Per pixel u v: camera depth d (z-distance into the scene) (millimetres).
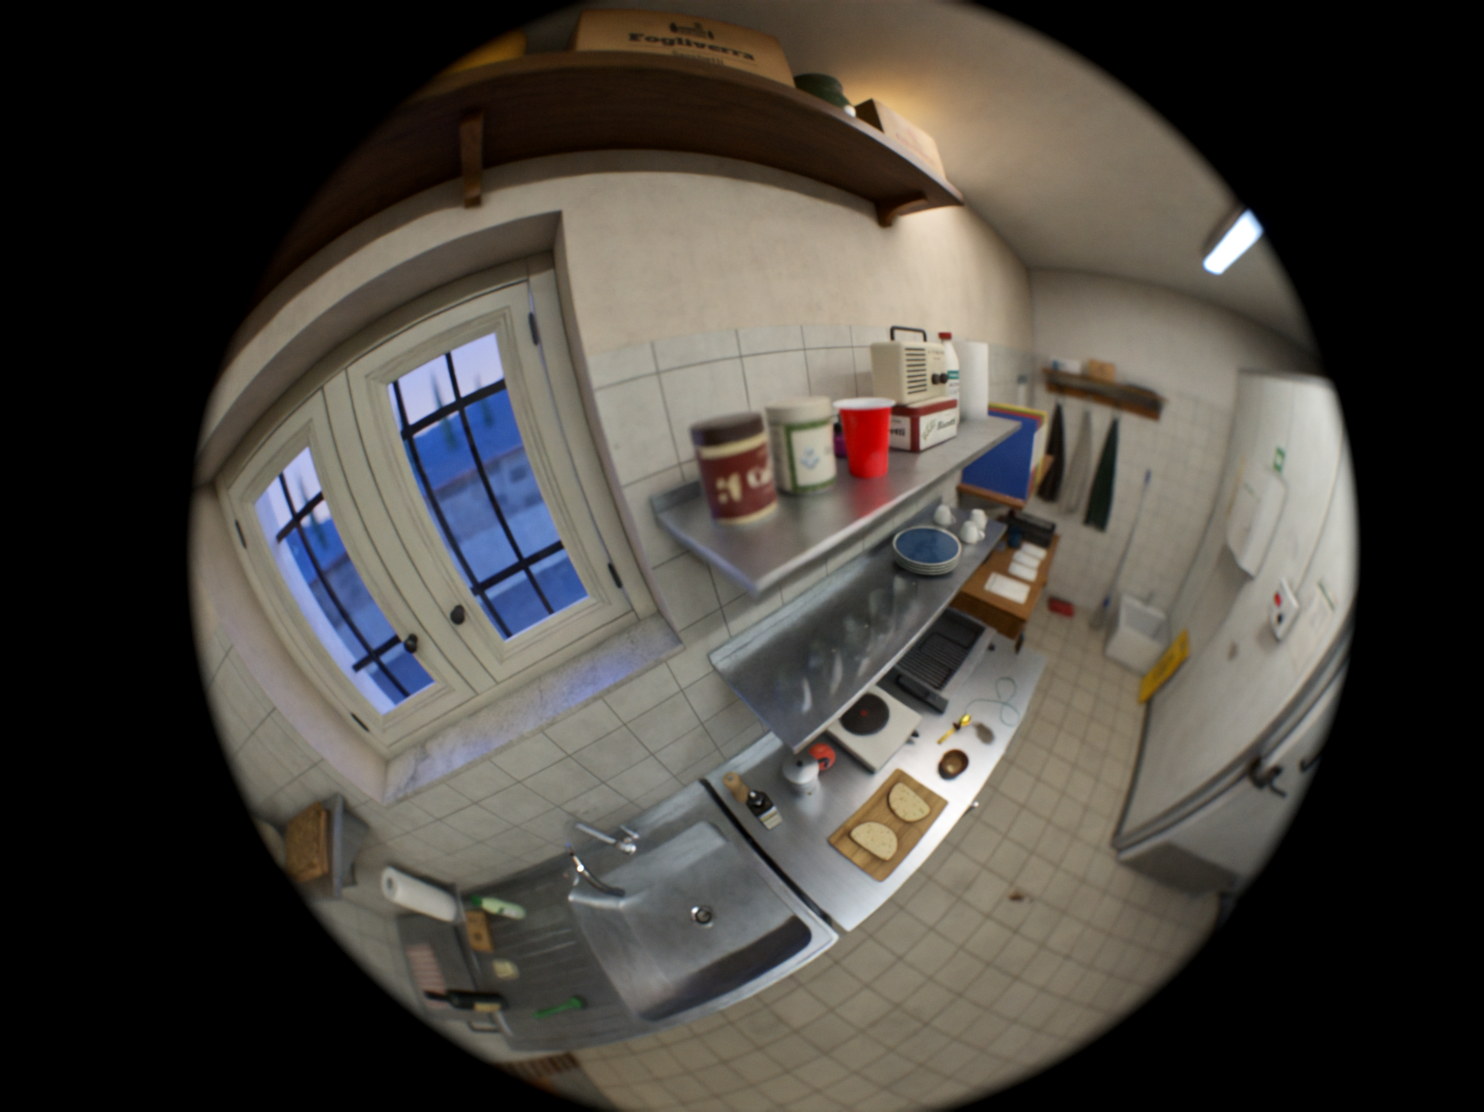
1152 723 976
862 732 886
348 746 212
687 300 410
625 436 439
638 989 298
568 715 515
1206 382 625
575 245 272
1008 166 377
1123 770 946
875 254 581
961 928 674
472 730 449
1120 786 882
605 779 615
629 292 354
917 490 451
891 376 538
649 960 460
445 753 387
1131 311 893
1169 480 1162
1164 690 1008
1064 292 1231
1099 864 592
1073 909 467
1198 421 800
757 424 373
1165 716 859
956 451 577
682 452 506
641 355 406
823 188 428
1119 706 1293
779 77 130
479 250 215
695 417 497
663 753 706
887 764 841
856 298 601
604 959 346
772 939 561
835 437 596
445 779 345
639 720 627
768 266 458
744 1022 398
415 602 373
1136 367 1076
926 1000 377
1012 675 981
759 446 386
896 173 352
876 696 986
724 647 695
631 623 704
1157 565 1409
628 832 648
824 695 589
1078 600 2140
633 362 403
